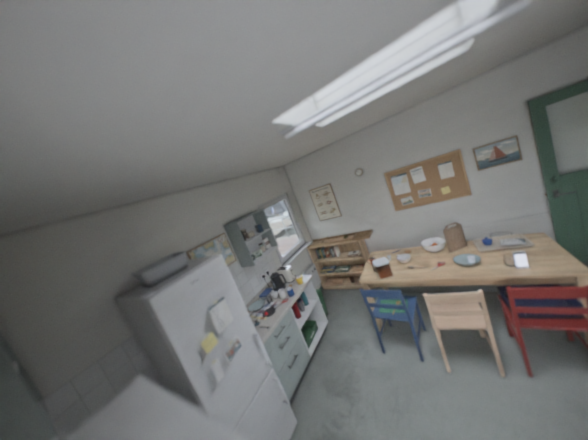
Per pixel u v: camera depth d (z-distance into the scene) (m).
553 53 2.073
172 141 0.929
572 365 1.694
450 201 2.882
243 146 1.486
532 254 1.963
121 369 1.616
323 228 4.037
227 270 1.771
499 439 1.467
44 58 0.369
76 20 0.330
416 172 2.960
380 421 1.813
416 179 2.987
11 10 0.289
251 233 2.814
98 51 0.394
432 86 1.995
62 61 0.386
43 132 0.553
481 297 1.682
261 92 0.800
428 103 2.671
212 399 1.450
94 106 0.531
